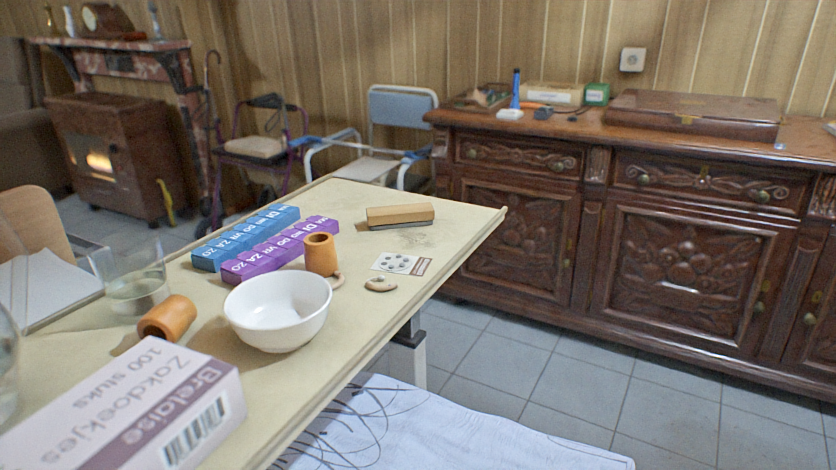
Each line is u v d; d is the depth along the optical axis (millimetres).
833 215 1501
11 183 3426
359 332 608
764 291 1713
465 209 910
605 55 2099
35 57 3516
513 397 1897
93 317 648
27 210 1356
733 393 1888
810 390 1752
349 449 802
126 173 3057
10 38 3405
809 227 1562
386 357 2110
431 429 817
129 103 3006
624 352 2101
